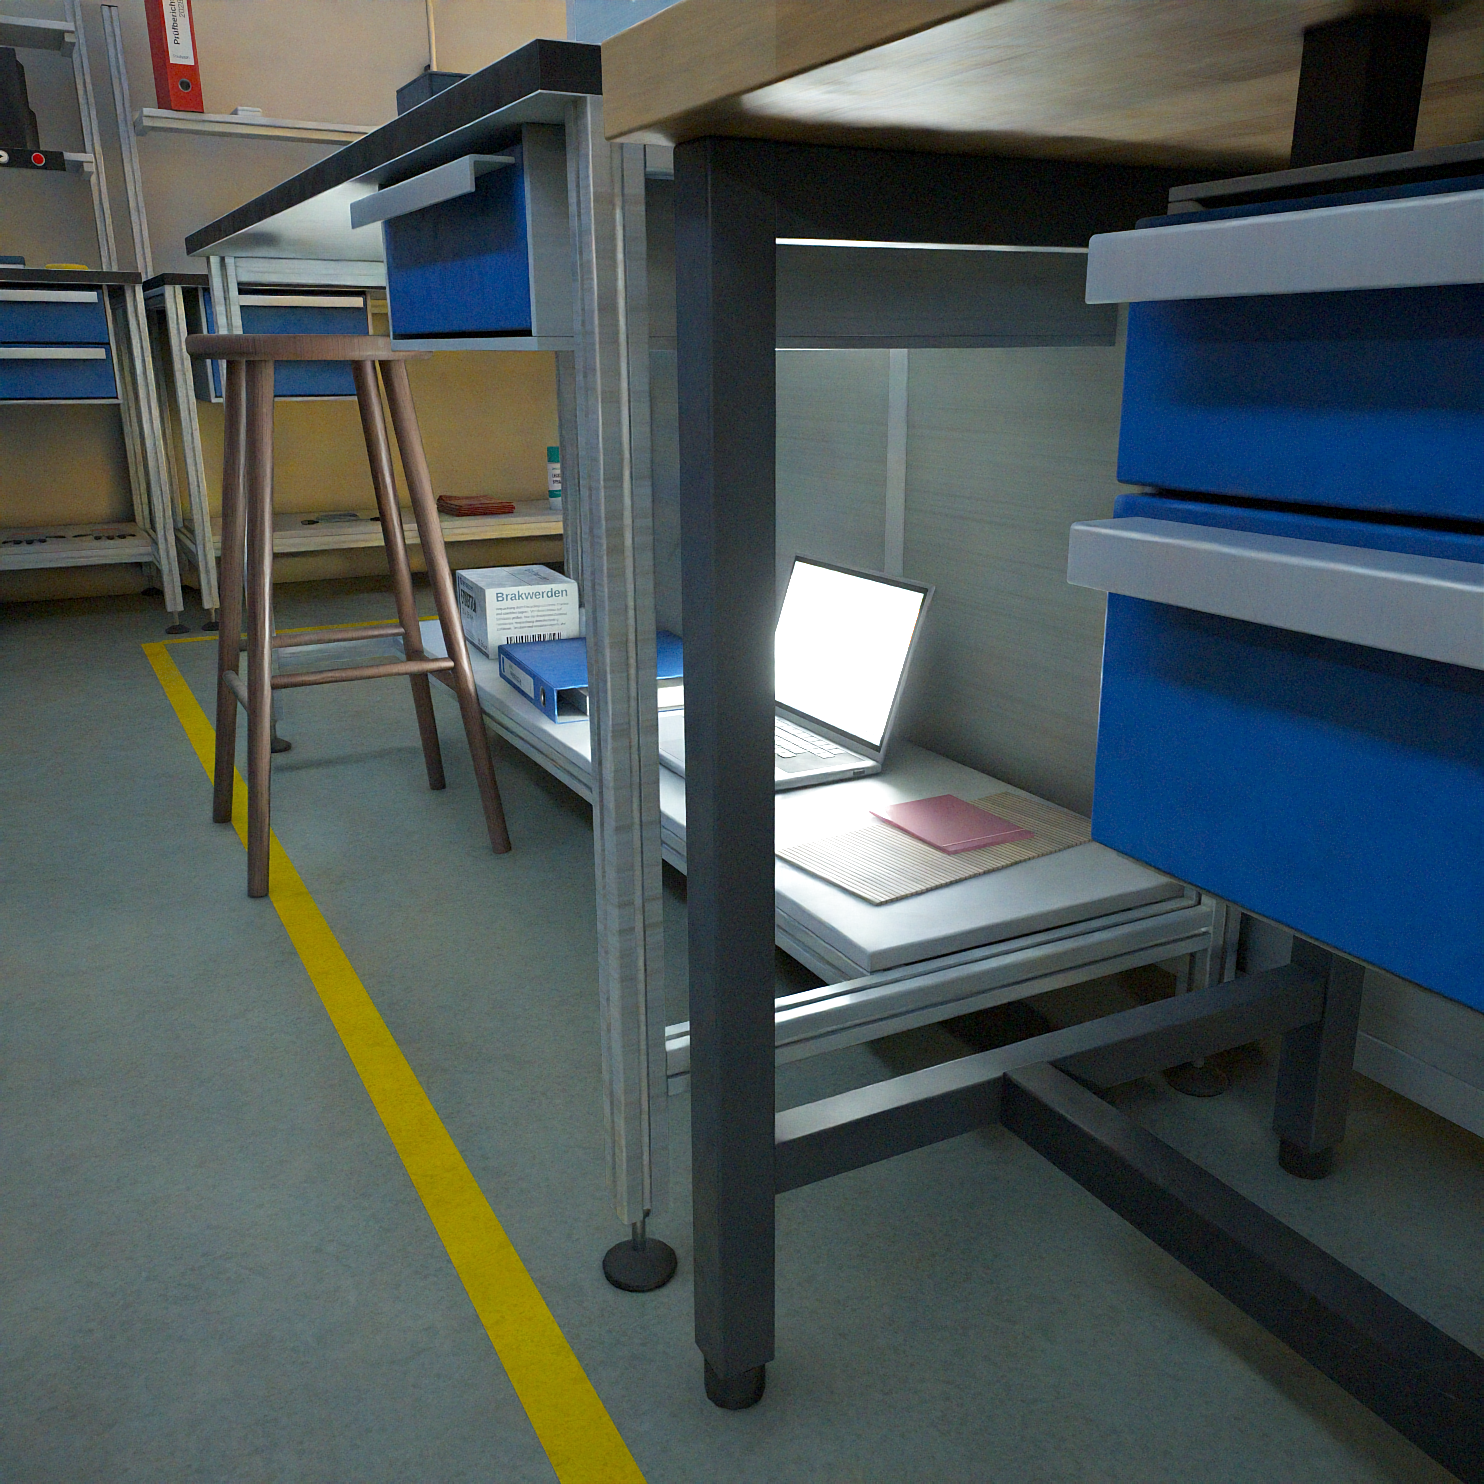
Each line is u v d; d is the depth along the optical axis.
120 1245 1.148
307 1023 1.517
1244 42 0.522
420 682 2.229
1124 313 1.380
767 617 0.816
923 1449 0.930
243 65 4.000
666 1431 0.946
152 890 1.894
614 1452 0.928
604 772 0.974
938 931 1.212
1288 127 0.728
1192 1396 0.977
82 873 1.958
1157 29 0.498
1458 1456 0.704
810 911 1.257
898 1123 0.973
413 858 2.005
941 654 1.736
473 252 1.075
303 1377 0.999
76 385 3.364
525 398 4.621
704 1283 0.951
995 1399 0.973
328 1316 1.060
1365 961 0.498
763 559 0.805
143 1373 1.006
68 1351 1.029
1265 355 0.477
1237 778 0.514
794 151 0.756
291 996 1.581
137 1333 1.046
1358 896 0.473
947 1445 0.933
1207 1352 1.019
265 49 4.016
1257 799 0.506
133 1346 1.033
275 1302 1.077
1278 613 0.444
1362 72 0.487
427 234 1.177
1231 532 0.493
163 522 3.539
